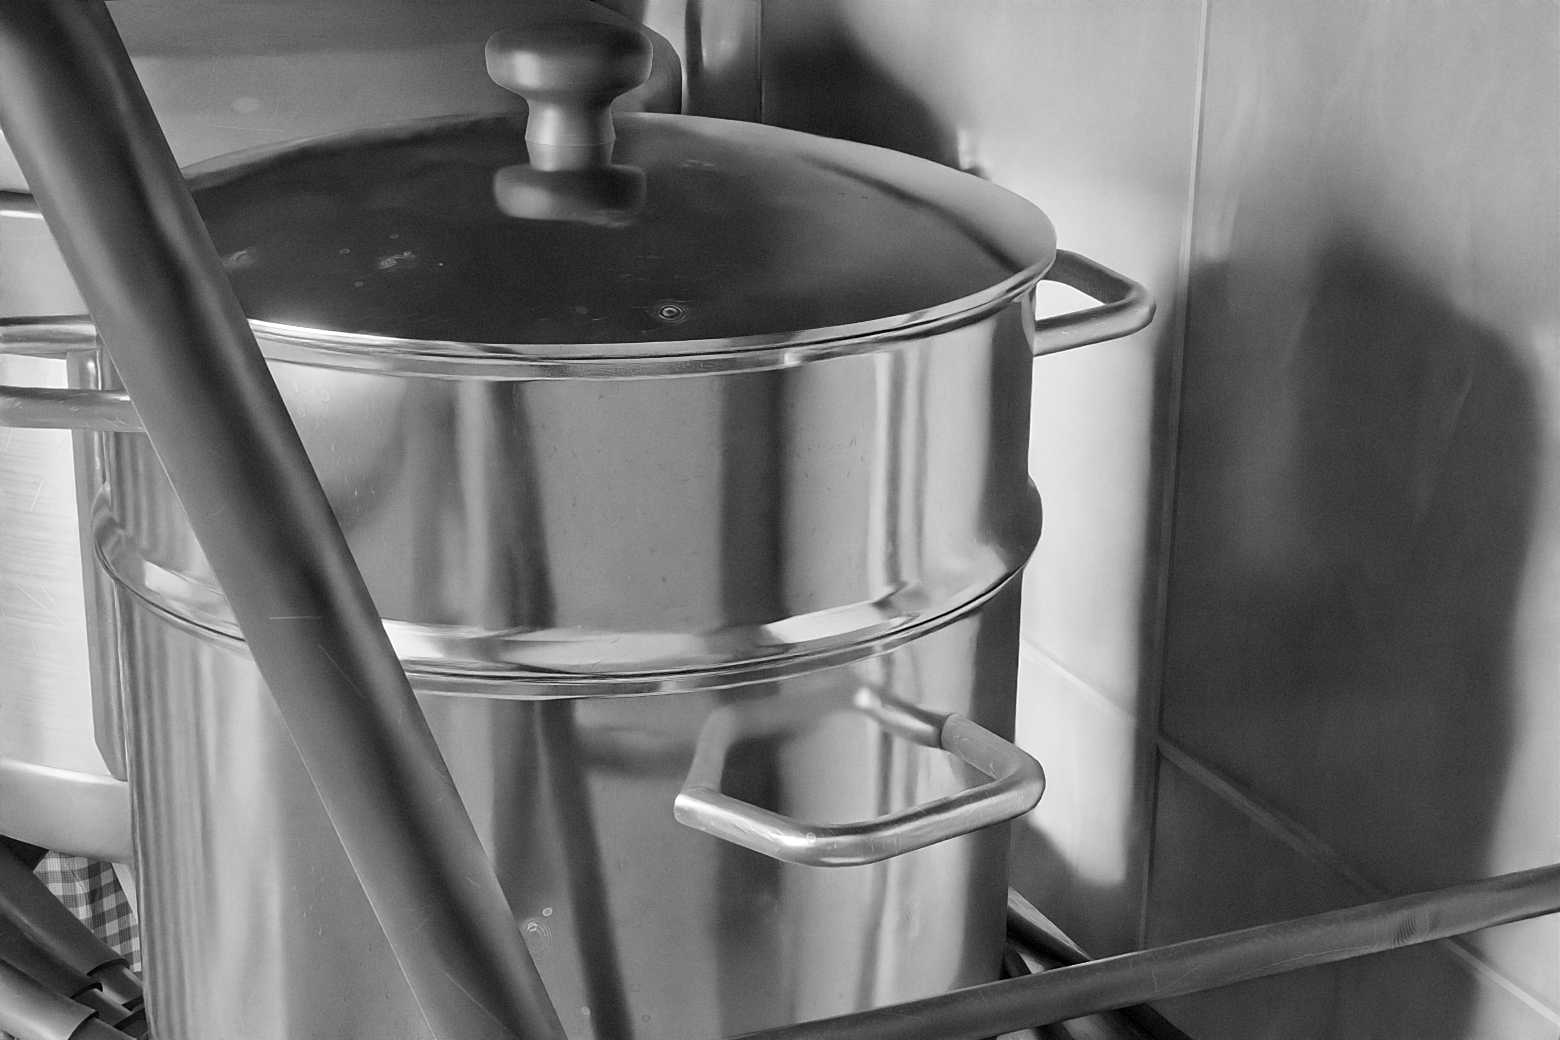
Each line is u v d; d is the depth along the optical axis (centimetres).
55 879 121.0
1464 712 69.7
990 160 90.3
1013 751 53.9
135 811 59.1
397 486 50.2
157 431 38.4
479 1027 43.2
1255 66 75.0
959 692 56.2
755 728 52.5
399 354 48.8
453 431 49.6
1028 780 52.5
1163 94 79.7
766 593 51.6
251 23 81.2
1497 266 66.3
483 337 48.6
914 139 95.5
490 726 51.5
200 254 37.6
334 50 77.9
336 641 40.0
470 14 84.6
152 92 75.0
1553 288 64.5
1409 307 69.8
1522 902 53.0
